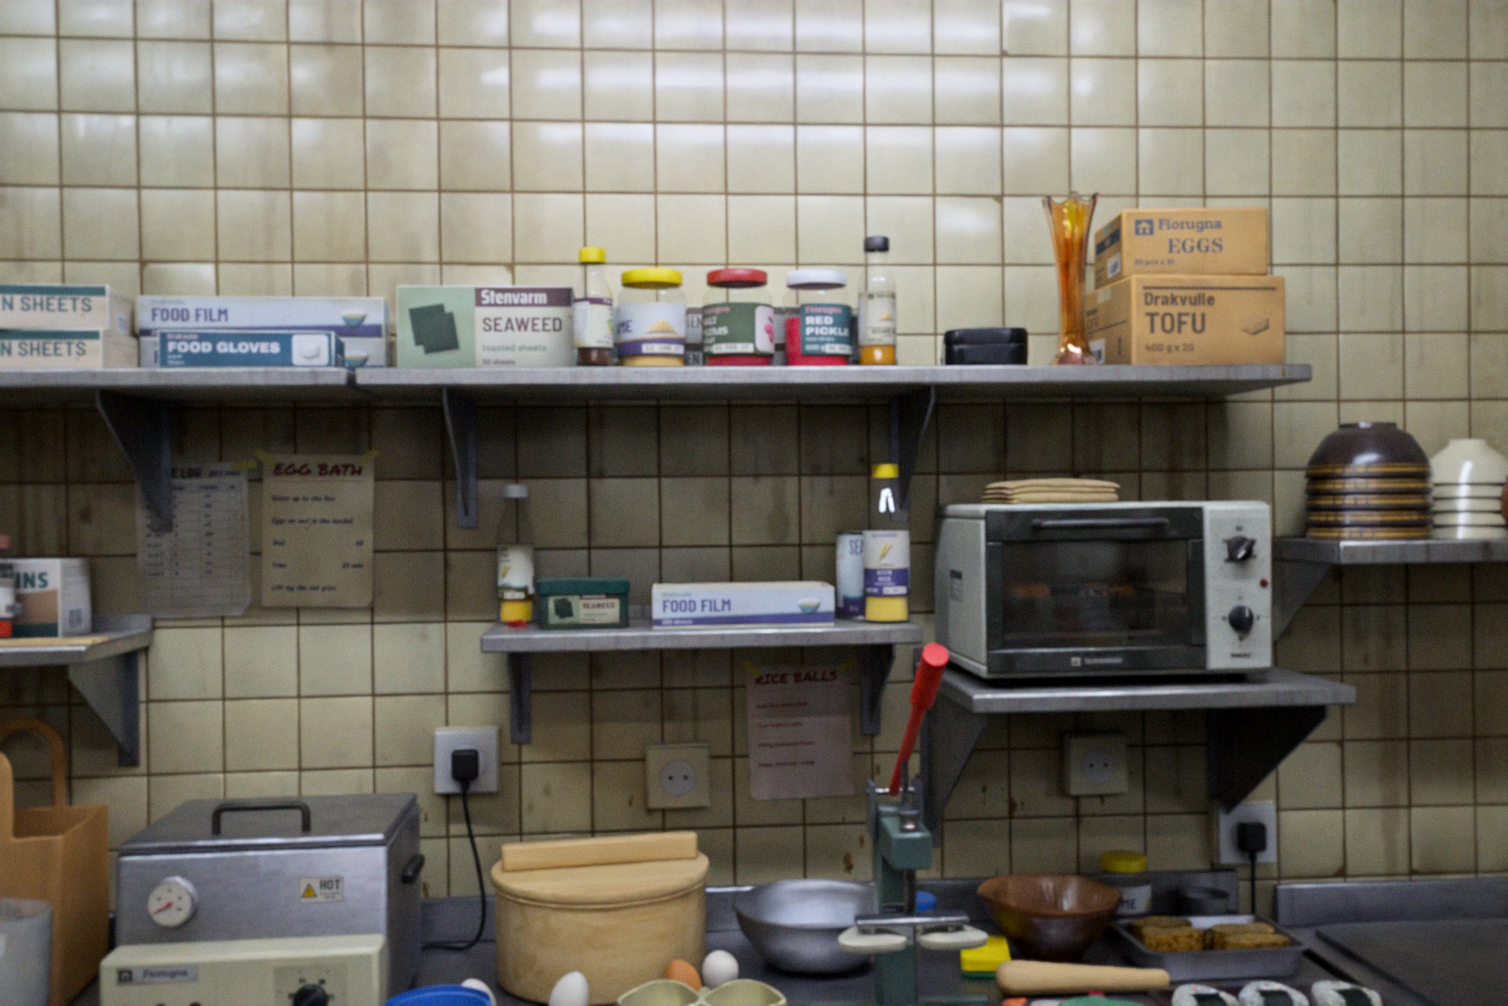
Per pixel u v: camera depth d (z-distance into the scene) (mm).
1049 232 2047
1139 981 1715
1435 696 2101
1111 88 2055
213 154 1942
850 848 2023
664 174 1996
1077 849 2055
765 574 2011
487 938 1956
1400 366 2095
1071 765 2016
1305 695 1708
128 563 1932
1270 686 1723
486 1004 1524
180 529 1934
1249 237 1855
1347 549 1848
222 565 1939
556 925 1691
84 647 1697
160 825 1683
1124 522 1676
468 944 1914
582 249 1750
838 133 2018
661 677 2000
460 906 1953
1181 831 2068
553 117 1982
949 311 2034
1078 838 2055
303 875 1602
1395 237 2094
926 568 2032
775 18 2010
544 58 1981
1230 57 2072
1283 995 1615
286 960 1547
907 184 2028
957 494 2037
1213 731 2064
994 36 2039
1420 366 2098
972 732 1763
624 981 1693
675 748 1965
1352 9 2087
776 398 1989
